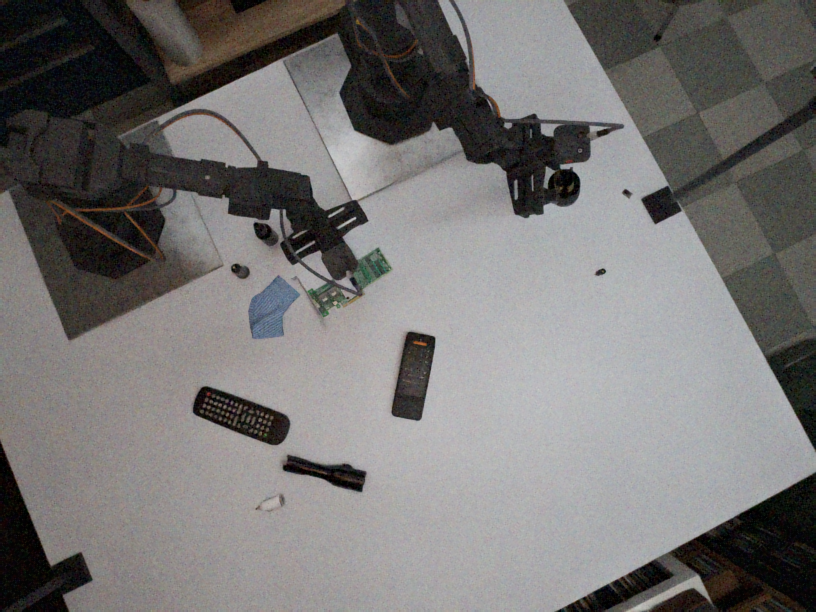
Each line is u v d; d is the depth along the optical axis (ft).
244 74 6.530
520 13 3.605
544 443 3.296
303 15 5.901
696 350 3.347
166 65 5.855
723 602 4.639
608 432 3.299
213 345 3.382
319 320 3.393
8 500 6.004
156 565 3.240
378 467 3.291
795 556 4.479
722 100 6.430
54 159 2.105
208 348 3.381
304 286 3.417
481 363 3.353
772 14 6.549
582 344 3.359
